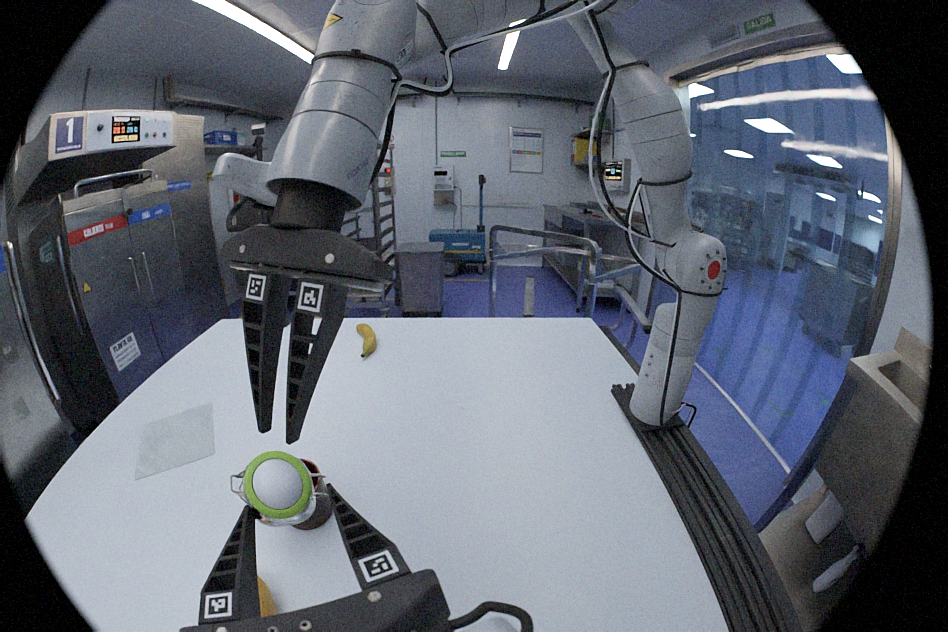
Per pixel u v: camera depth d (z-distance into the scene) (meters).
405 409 0.593
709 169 5.413
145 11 0.556
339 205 0.197
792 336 2.369
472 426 0.550
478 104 3.634
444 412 0.586
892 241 0.350
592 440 0.502
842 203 4.168
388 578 0.118
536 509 0.388
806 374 1.703
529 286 1.765
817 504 0.586
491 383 0.669
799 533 0.530
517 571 0.304
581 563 0.303
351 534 0.160
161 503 0.313
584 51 2.255
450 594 0.279
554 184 4.054
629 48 1.952
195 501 0.340
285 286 0.211
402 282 2.666
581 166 3.735
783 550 0.511
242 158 0.172
